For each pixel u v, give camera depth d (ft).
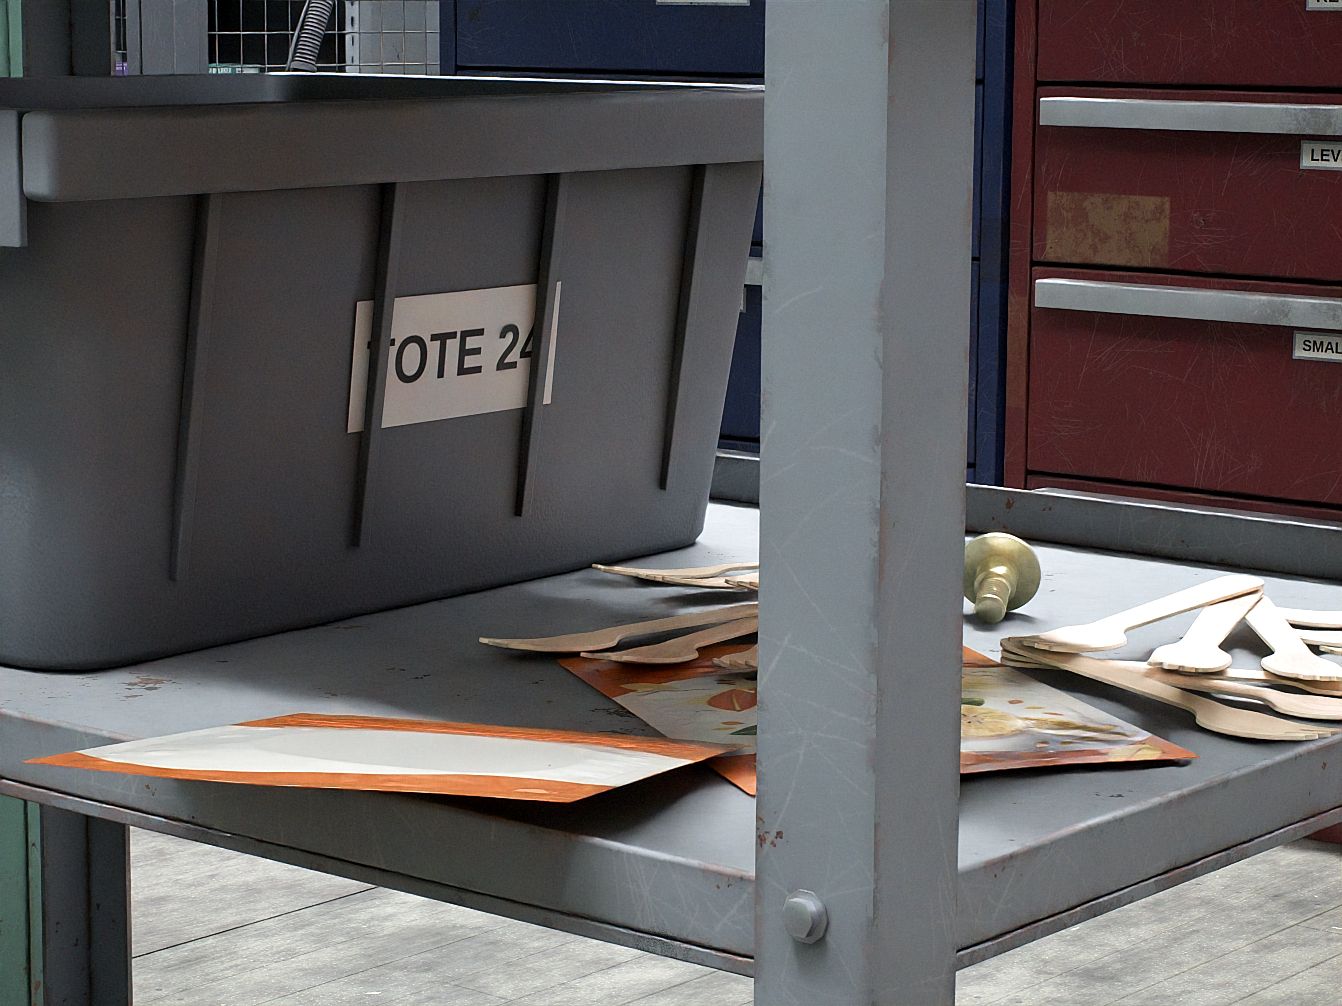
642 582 4.434
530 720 3.588
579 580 4.445
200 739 3.129
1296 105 9.817
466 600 4.293
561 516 4.441
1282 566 4.537
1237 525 4.575
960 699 2.667
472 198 4.156
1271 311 9.944
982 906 2.749
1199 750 3.470
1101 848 2.888
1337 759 3.215
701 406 4.645
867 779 2.590
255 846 3.074
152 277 3.741
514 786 2.838
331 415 4.031
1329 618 4.184
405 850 2.948
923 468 2.592
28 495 3.747
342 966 8.786
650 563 4.582
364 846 2.981
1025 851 2.792
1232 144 10.075
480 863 2.890
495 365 4.256
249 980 8.658
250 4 23.924
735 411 11.434
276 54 23.813
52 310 3.673
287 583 4.031
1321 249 9.923
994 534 4.196
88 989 6.304
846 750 2.600
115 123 3.574
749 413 11.396
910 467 2.578
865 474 2.557
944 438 2.610
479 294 4.201
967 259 2.609
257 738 3.113
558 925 2.838
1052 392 10.593
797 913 2.631
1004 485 10.753
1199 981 8.713
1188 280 10.227
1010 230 10.625
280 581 4.020
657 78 11.486
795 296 2.580
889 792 2.602
